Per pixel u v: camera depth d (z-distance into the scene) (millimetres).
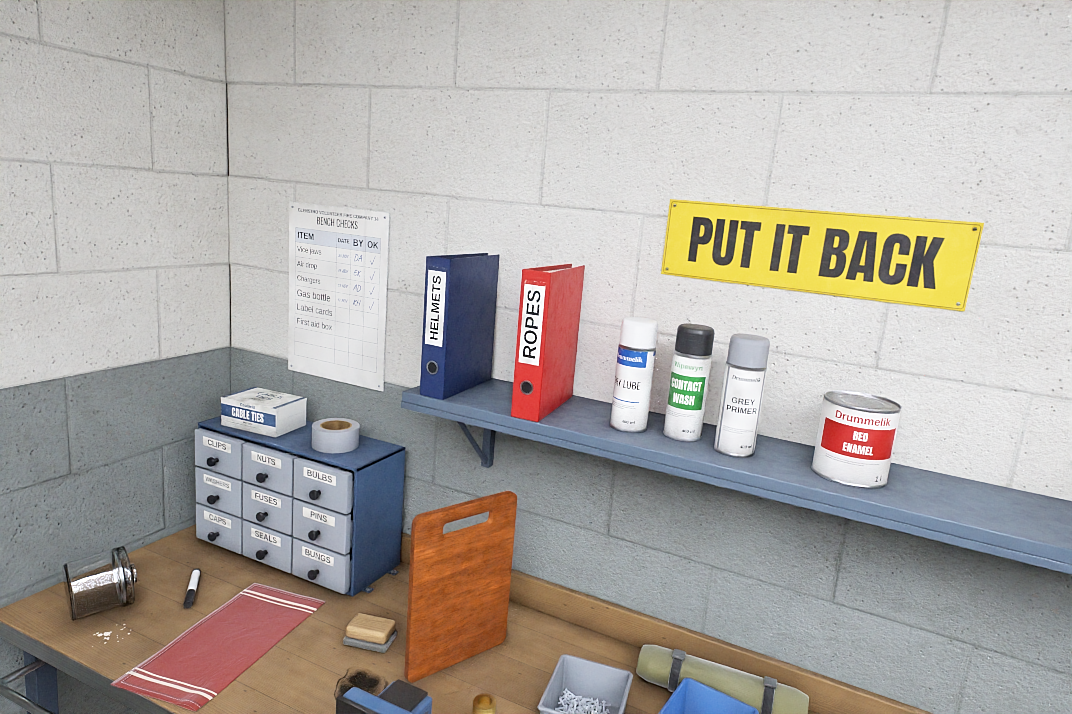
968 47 1105
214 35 1731
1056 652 1181
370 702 1097
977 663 1236
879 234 1192
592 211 1413
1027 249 1113
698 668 1340
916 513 1035
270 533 1647
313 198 1717
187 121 1705
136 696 1267
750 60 1241
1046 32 1062
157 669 1317
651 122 1332
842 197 1211
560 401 1401
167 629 1434
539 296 1247
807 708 1276
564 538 1558
